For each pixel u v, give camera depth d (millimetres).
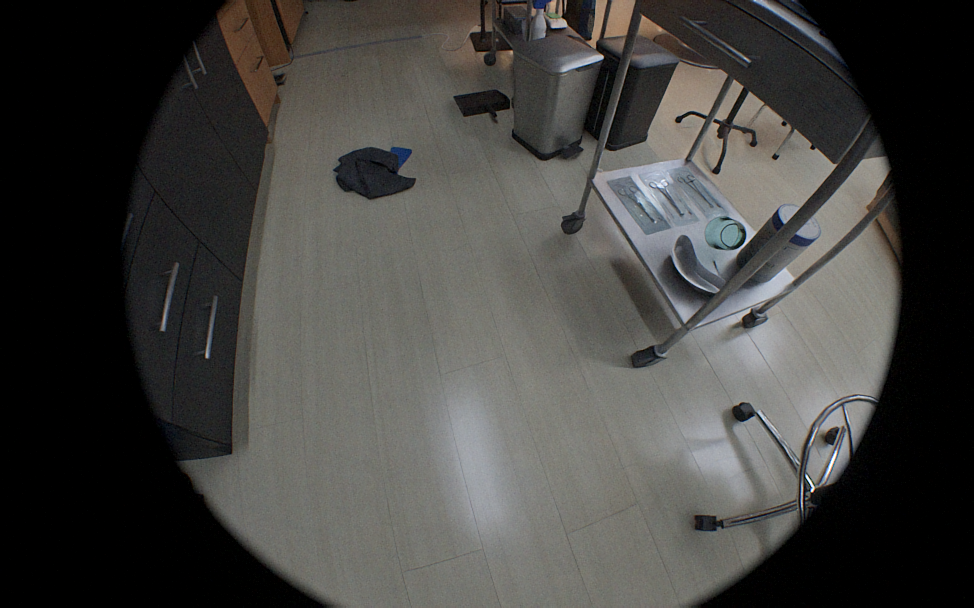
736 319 1067
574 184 1399
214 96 946
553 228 1257
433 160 1451
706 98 1898
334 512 728
